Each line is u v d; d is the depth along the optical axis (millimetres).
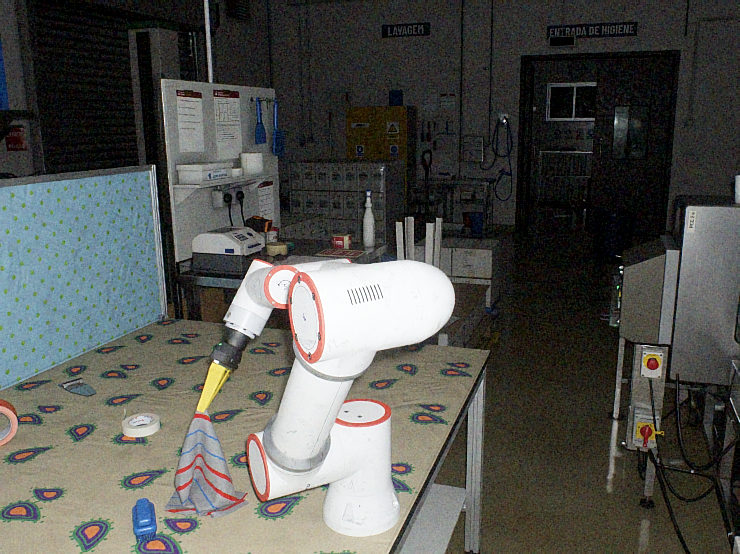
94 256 2161
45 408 1722
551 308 5291
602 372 3924
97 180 2151
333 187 7154
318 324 783
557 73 11845
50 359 2008
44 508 1265
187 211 2637
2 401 1530
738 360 2297
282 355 2108
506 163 8882
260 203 3190
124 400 1770
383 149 8895
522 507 2553
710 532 2372
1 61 2672
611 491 2653
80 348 2126
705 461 2874
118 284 2280
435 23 8792
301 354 850
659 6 7856
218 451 1249
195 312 2647
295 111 9753
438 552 1923
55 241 1999
